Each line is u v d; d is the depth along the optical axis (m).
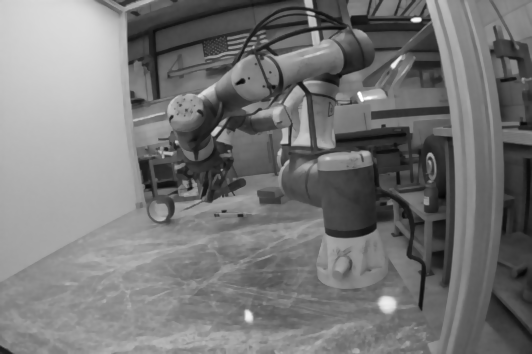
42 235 0.750
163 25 7.487
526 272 0.950
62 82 0.886
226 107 0.489
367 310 0.376
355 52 0.461
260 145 7.666
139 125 8.002
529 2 0.889
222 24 7.376
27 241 0.675
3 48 0.552
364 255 0.446
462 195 0.180
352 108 2.605
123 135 1.336
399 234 2.383
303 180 0.524
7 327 0.330
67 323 0.385
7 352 0.271
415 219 2.279
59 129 0.880
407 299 0.377
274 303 0.440
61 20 0.825
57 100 0.864
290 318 0.393
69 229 0.894
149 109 7.884
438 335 1.072
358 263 0.441
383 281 0.445
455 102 0.171
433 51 3.689
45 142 0.804
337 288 0.455
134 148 1.392
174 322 0.407
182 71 6.857
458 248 0.187
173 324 0.401
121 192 1.280
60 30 0.832
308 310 0.406
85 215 1.000
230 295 0.482
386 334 0.314
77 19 0.927
